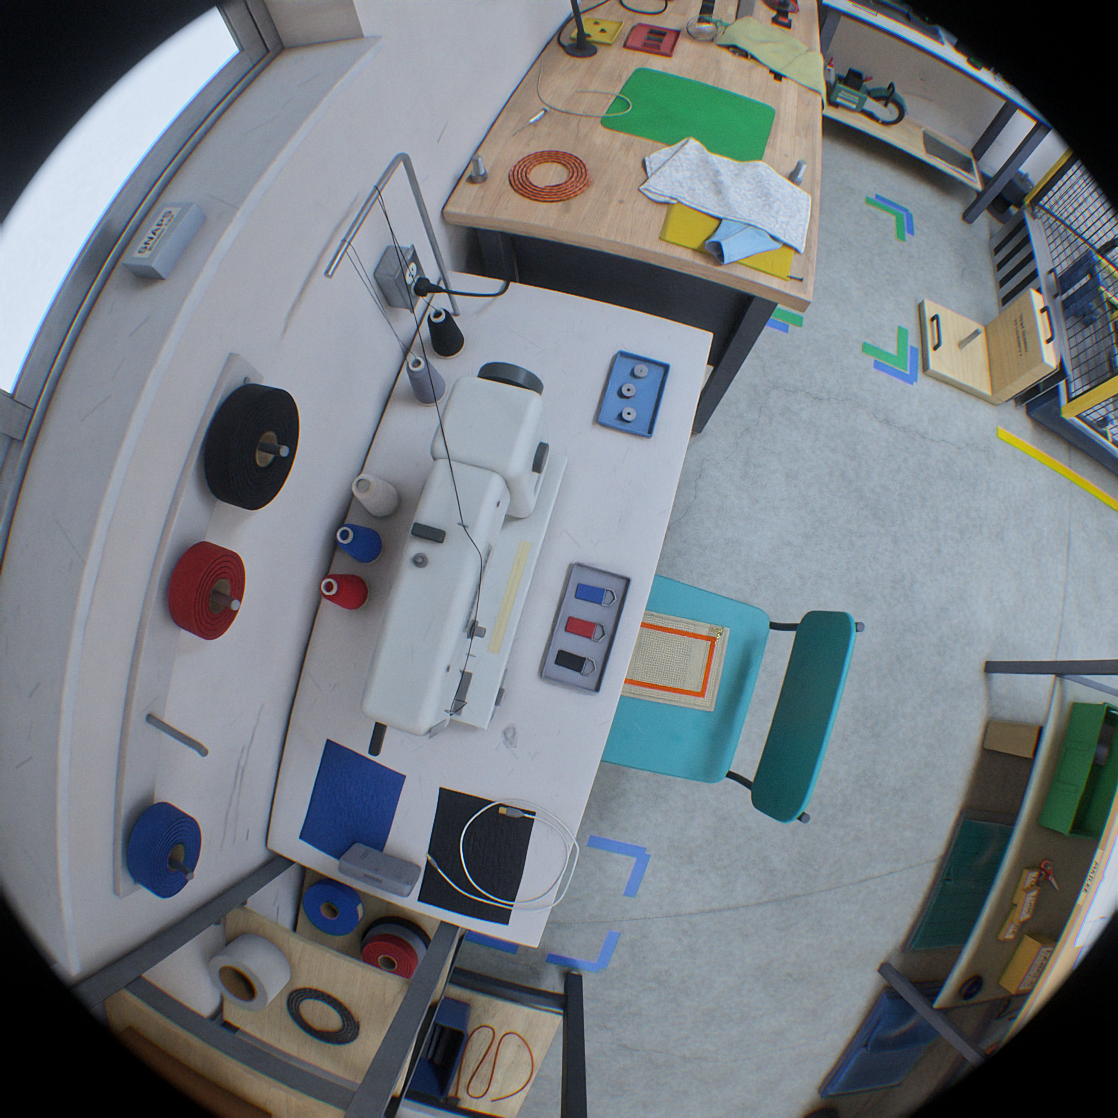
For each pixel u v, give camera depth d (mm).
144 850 477
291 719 971
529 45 963
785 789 980
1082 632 1705
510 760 960
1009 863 1207
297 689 980
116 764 499
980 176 1784
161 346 419
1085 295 1410
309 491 872
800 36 1061
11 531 399
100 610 452
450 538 681
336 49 479
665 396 1041
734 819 1658
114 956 454
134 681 512
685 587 1304
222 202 442
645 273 1148
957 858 1539
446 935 930
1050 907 1167
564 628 986
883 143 2032
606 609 989
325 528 969
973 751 1661
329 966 756
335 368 827
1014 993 1027
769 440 1815
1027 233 1603
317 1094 404
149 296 428
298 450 799
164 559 531
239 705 794
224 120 466
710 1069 1509
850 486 1792
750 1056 1513
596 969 1589
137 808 523
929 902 1558
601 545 1006
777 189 927
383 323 933
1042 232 1562
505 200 953
